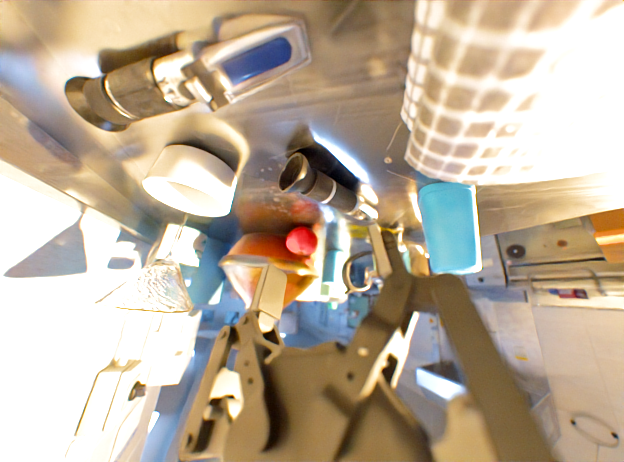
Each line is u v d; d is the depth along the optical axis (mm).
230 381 93
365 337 62
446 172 88
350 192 217
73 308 282
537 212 233
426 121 72
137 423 651
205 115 139
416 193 224
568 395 1566
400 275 76
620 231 508
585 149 61
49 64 103
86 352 330
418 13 63
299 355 75
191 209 227
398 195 233
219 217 366
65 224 239
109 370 388
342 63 99
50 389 262
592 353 1509
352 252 560
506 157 71
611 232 524
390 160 174
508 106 52
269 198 271
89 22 83
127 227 338
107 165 212
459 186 187
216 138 162
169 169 156
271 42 84
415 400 2740
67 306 269
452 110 61
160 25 85
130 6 78
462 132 66
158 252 347
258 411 59
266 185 237
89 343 335
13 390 208
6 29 86
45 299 231
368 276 329
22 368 215
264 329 109
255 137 159
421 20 64
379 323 64
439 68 54
